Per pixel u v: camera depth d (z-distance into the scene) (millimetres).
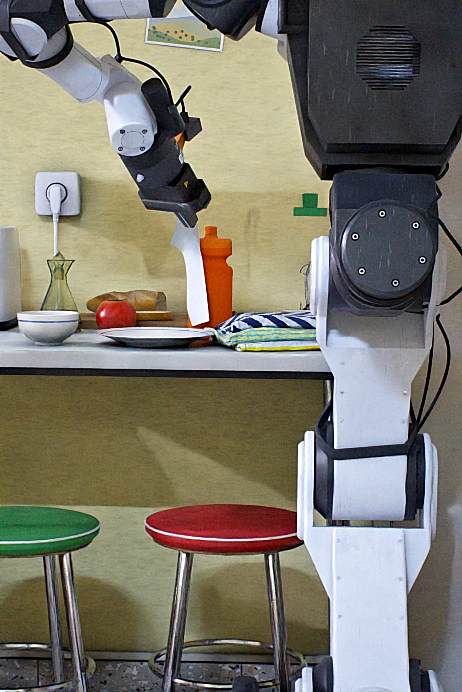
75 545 2478
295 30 2014
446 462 2563
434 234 1929
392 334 2155
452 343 2545
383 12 1930
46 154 2993
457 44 1934
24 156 2995
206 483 3042
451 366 2548
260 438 3031
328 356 2149
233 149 2982
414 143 1958
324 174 2124
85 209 3001
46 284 3016
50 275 3014
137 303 2857
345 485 2221
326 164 2032
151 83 2336
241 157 2983
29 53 2166
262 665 3059
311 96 1953
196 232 2564
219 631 3068
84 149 2990
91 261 3009
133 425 3036
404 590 2183
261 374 2441
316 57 1944
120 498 3050
